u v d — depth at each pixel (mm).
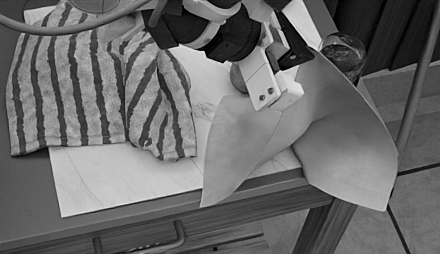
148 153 845
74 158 833
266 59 646
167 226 890
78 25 464
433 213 1826
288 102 639
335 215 1008
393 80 1908
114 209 805
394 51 1827
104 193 811
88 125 846
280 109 645
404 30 1760
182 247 1482
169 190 819
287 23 698
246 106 876
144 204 811
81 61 844
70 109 844
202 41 623
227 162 831
